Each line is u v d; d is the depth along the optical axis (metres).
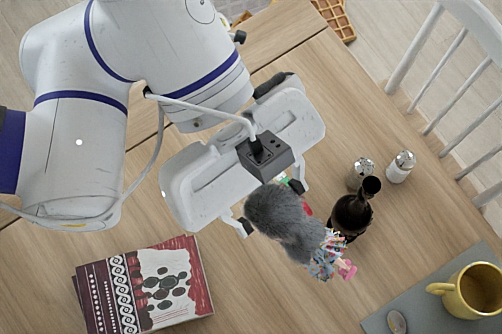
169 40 0.643
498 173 1.973
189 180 0.709
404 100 1.542
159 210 1.144
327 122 1.202
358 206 0.981
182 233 1.132
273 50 1.245
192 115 0.678
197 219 0.722
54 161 0.659
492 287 1.073
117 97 0.707
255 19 1.265
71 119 0.672
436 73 1.386
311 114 0.757
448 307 1.077
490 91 2.056
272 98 0.741
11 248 1.118
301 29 1.260
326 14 2.083
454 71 2.075
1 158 0.643
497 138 2.008
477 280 1.105
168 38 0.642
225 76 0.672
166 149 1.179
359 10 2.137
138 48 0.655
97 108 0.685
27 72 0.739
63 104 0.677
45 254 1.116
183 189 0.705
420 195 1.162
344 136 1.194
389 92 1.539
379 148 1.188
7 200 1.144
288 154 0.664
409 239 1.137
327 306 1.099
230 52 0.680
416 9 2.142
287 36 1.255
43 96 0.691
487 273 1.061
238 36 0.695
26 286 1.099
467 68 2.080
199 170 0.709
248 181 0.739
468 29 1.247
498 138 2.008
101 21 0.666
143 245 1.125
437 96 2.047
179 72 0.656
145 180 1.161
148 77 0.676
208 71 0.661
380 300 1.104
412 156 1.092
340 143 1.190
